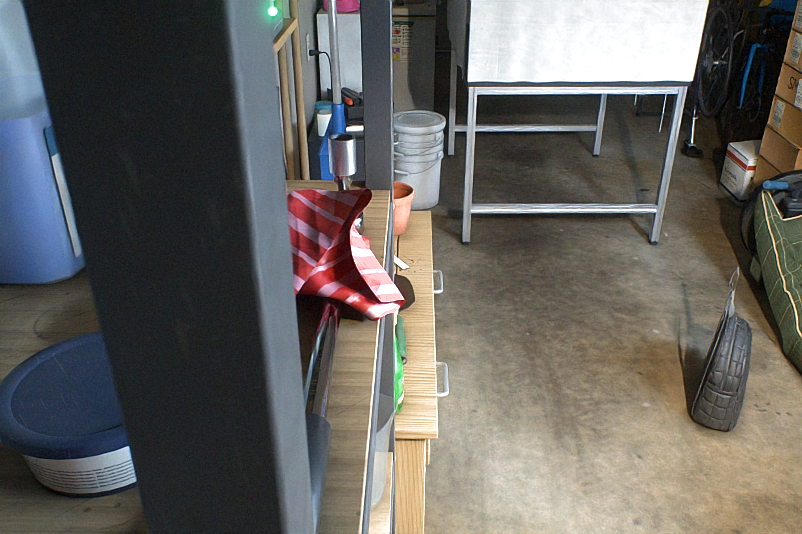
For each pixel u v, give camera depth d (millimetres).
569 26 3219
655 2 3166
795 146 3607
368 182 924
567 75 3321
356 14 3484
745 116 5671
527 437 2509
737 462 2407
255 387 157
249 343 151
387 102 874
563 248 3737
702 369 2732
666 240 3816
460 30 3501
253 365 154
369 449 539
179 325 149
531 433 2527
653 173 4637
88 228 139
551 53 3266
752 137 5239
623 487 2310
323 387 543
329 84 3648
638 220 4029
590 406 2652
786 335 2912
